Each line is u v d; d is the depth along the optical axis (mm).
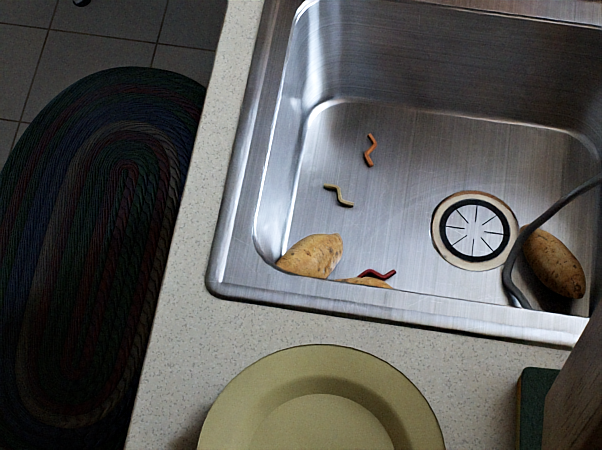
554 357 1191
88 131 2368
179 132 2370
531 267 1424
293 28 1371
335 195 1489
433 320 1203
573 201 1487
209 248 1243
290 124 1425
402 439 1118
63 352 2156
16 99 2409
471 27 1406
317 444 1123
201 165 1288
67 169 2328
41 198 2299
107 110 2391
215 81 1337
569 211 1481
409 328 1204
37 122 2377
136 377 2136
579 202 1487
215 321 1206
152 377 1178
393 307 1211
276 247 1422
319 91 1526
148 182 2317
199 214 1261
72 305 2198
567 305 1423
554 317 1207
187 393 1171
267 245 1353
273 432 1127
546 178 1502
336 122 1537
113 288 2214
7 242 2255
